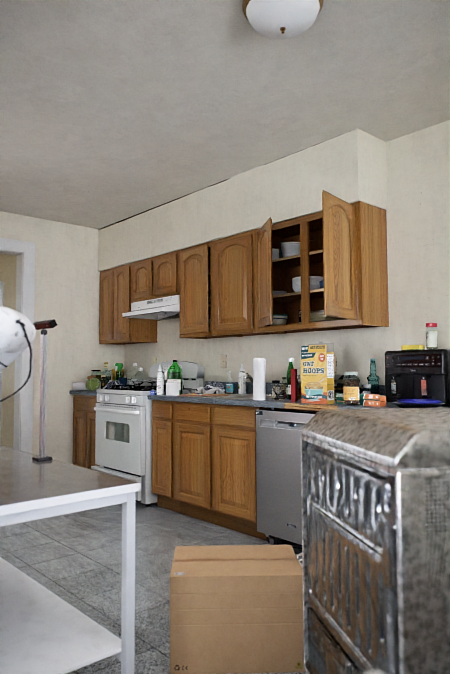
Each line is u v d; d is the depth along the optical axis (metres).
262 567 2.137
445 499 1.325
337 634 1.694
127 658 1.752
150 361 5.621
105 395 4.933
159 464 4.398
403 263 3.521
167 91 2.968
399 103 3.116
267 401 3.517
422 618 1.297
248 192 4.150
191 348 5.124
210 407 3.985
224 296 4.312
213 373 4.876
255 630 2.045
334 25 2.404
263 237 3.847
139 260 5.301
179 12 2.311
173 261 4.833
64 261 5.593
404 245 3.520
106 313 5.678
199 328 4.505
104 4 2.258
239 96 3.027
